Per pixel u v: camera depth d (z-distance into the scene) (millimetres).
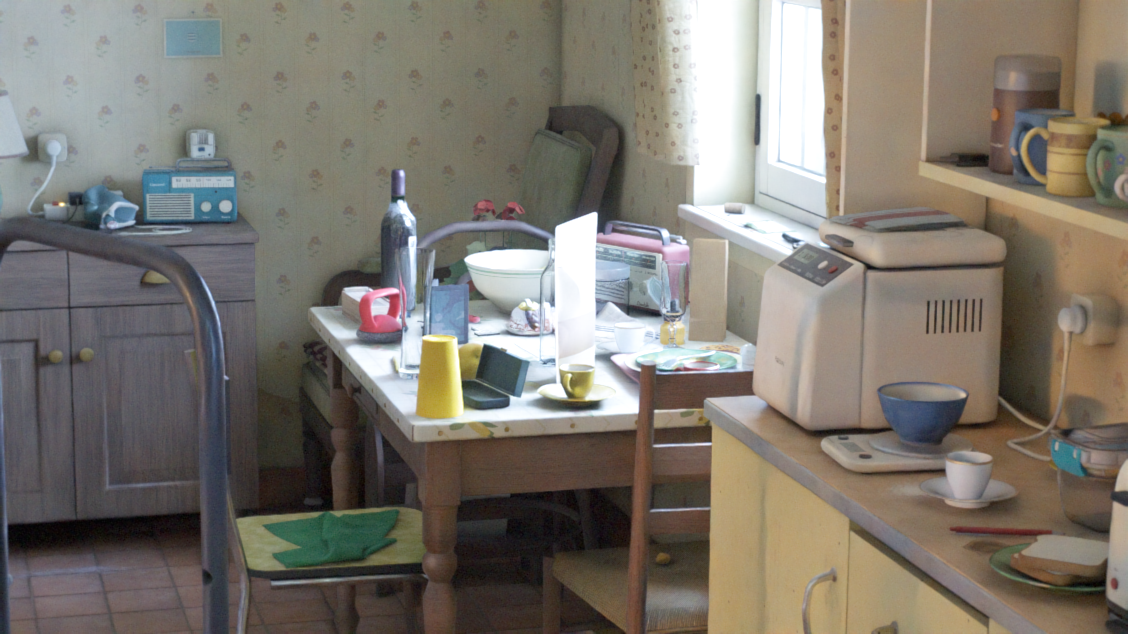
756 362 3645
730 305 4966
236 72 5977
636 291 4968
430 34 6090
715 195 5184
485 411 4075
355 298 4846
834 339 3428
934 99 3359
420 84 6108
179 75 5940
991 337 3488
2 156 5588
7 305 5571
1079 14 3392
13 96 5842
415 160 6143
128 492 5733
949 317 3463
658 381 3781
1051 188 3041
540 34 6168
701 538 5222
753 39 5139
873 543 3098
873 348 3443
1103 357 3392
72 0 5836
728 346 4570
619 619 3958
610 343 4574
